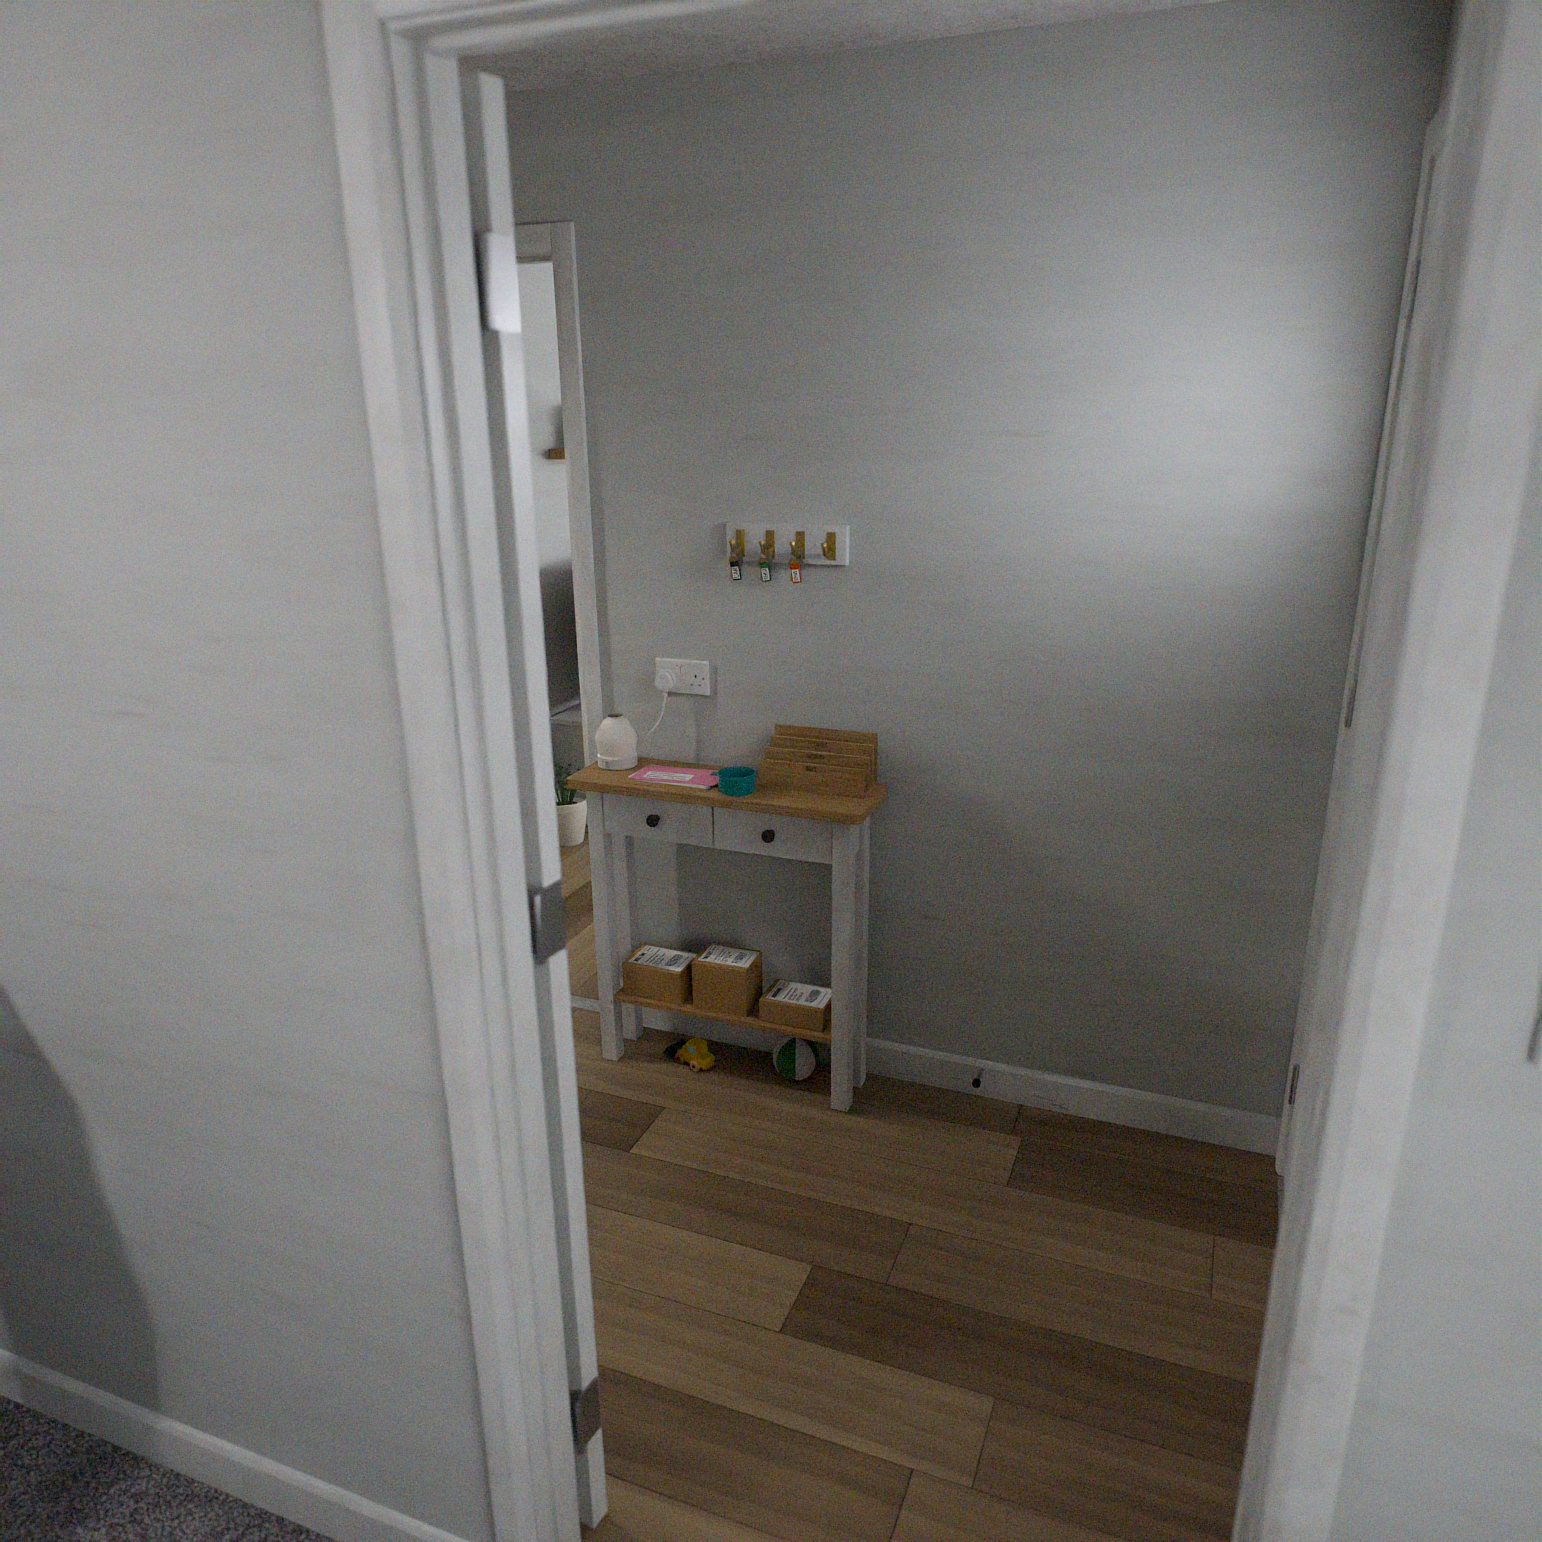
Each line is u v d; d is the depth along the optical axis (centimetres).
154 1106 167.3
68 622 144.5
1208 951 260.5
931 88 230.2
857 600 267.3
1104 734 255.0
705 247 256.5
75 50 119.1
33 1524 183.6
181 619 137.0
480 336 127.4
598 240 265.3
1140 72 216.2
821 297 250.2
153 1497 187.8
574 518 287.1
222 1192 167.2
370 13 104.7
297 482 124.7
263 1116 158.6
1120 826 259.6
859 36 225.7
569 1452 168.9
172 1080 163.9
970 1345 215.4
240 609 133.1
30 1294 196.1
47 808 156.6
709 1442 196.2
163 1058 163.2
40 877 161.6
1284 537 230.0
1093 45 217.8
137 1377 191.0
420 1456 168.0
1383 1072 98.0
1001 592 254.3
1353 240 211.4
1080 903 268.5
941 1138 275.4
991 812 270.2
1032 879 271.2
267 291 119.0
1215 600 238.3
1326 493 225.0
